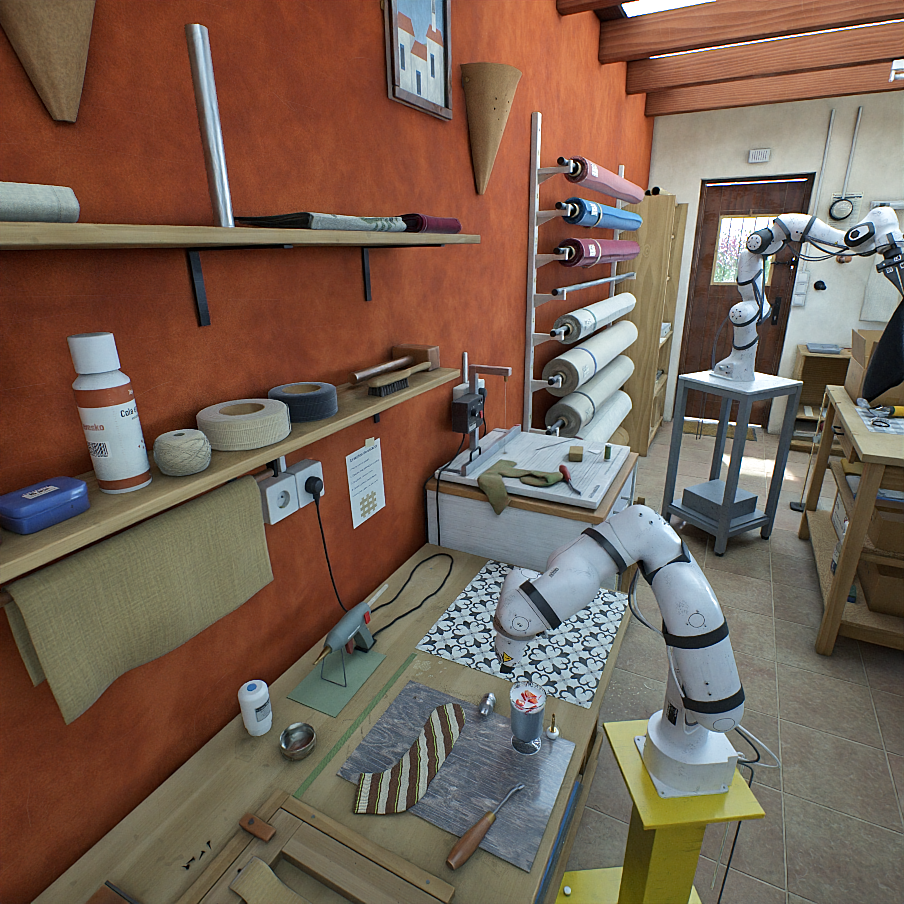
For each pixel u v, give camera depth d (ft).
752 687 6.514
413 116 4.641
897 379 6.887
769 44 9.726
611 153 10.739
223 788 3.151
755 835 4.858
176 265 2.918
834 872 4.541
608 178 8.314
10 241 1.572
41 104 2.257
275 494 3.653
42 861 2.725
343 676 3.975
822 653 6.992
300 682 3.926
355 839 2.799
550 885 4.001
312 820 2.898
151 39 2.615
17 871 2.620
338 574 4.660
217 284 3.165
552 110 7.534
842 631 6.836
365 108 4.080
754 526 9.462
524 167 6.949
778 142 13.128
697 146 13.924
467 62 5.304
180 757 3.426
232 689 3.746
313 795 3.103
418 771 3.188
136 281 2.737
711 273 15.190
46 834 2.725
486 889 2.623
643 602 8.136
